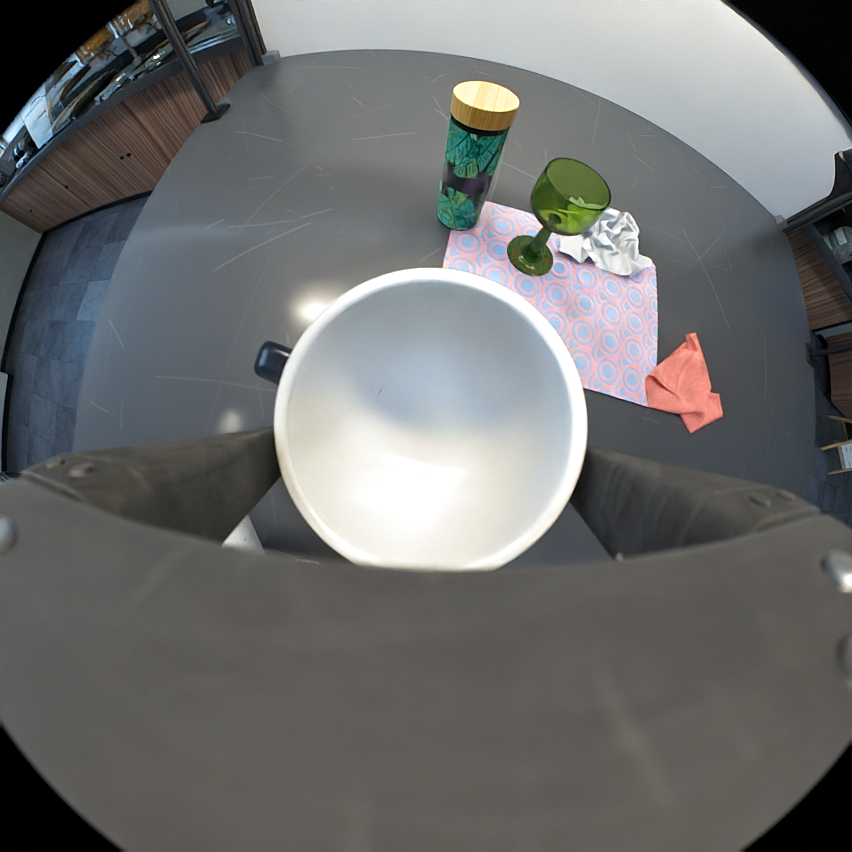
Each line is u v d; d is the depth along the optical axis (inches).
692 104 13.78
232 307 16.70
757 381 19.16
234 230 16.72
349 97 17.32
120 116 17.48
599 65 14.77
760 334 19.36
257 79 16.75
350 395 4.75
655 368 17.77
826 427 58.95
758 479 19.03
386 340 4.52
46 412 43.73
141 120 21.31
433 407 5.32
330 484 4.10
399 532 4.20
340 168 17.21
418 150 17.57
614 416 18.02
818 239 17.65
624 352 18.00
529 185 18.00
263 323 16.82
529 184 18.00
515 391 4.64
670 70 11.08
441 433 5.32
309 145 17.09
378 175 17.37
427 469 5.29
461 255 17.44
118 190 38.11
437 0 10.60
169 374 16.36
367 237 17.27
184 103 22.10
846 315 26.36
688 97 13.20
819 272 24.76
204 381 16.54
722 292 19.04
